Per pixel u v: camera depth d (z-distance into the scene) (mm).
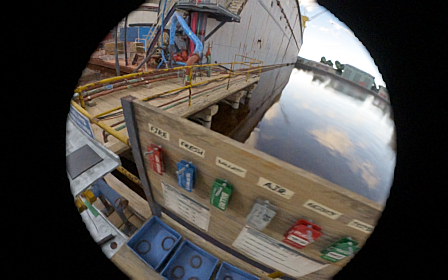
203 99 4047
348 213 239
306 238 281
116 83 3658
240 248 484
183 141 328
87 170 532
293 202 281
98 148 641
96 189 666
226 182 316
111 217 1363
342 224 256
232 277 561
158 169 391
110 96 3491
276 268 461
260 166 272
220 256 626
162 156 374
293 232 288
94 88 3398
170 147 361
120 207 656
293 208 289
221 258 619
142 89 4200
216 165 322
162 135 350
